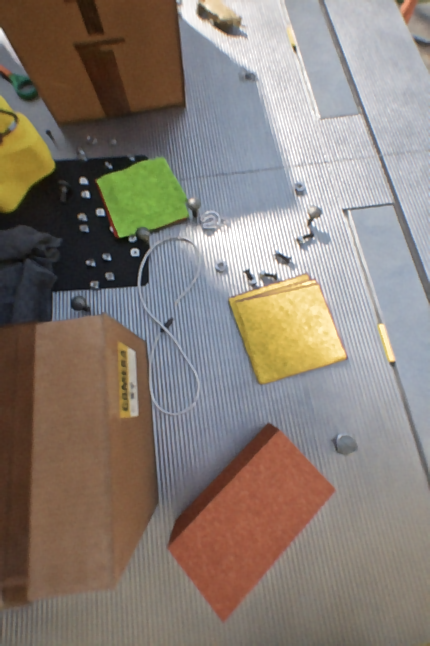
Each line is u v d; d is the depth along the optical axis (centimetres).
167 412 46.6
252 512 36.1
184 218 56.5
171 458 45.3
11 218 57.0
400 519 42.8
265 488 36.8
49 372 29.4
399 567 41.2
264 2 74.9
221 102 65.5
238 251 55.2
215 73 68.0
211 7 69.8
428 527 42.5
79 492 26.3
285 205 57.9
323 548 41.9
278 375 47.5
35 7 45.0
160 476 44.6
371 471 44.6
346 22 72.5
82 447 27.3
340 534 42.3
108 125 63.9
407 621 39.5
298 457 37.7
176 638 39.2
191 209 53.3
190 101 65.7
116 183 57.0
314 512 36.0
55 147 62.4
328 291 52.8
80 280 53.2
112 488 26.9
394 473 44.5
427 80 66.9
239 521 35.8
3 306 48.5
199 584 34.1
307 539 42.2
